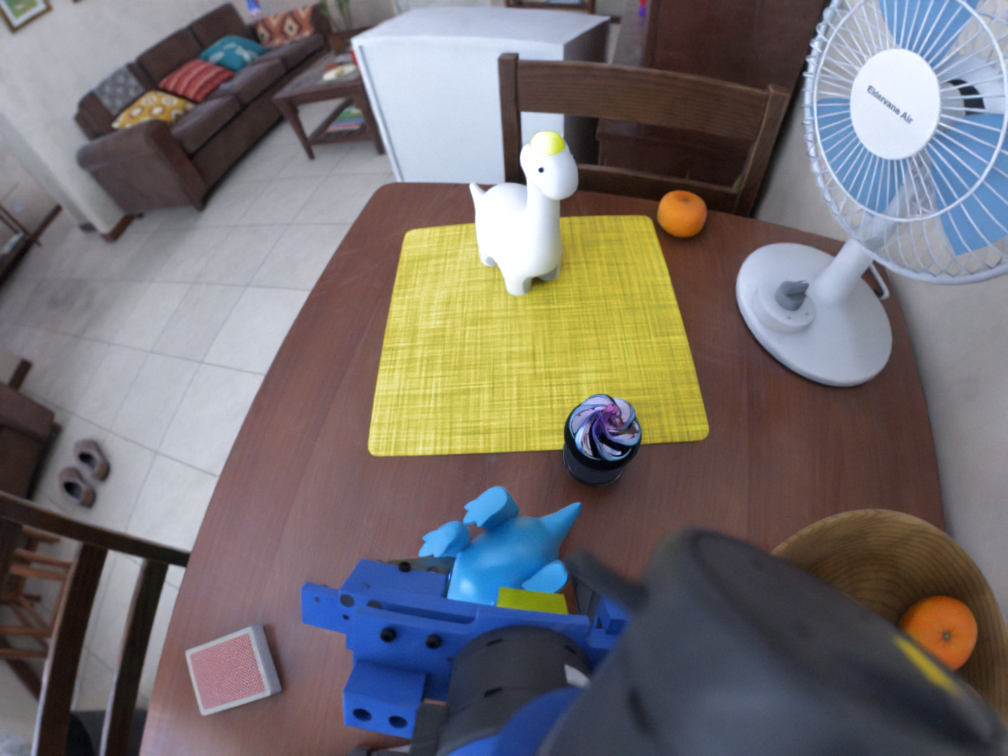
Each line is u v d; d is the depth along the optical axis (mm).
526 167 294
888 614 252
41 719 251
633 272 463
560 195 298
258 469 378
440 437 383
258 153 2158
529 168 292
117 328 1550
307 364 433
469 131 1212
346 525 350
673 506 343
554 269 445
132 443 1247
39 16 904
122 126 1538
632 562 324
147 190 1720
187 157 1654
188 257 1724
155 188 1702
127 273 1749
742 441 366
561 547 334
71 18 1084
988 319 295
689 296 446
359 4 2988
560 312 441
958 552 213
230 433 1244
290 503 361
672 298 443
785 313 386
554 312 442
